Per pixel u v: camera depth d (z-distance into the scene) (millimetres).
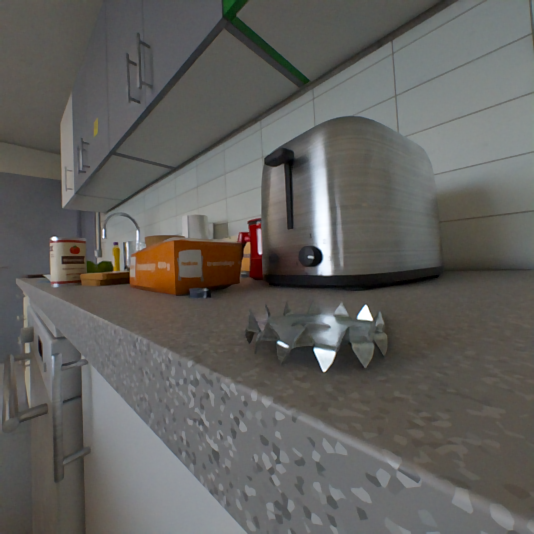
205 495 149
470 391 60
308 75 697
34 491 719
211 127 939
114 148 1070
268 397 62
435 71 517
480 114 469
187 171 1227
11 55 1893
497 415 51
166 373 100
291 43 592
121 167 1271
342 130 264
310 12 520
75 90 1613
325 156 268
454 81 495
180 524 172
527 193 427
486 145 463
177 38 658
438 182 515
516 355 80
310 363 81
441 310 149
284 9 511
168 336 120
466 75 482
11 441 1404
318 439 51
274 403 60
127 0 920
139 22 841
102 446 315
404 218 289
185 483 166
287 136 790
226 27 545
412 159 317
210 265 294
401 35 560
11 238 2751
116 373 147
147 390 114
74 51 1883
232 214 986
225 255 308
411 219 300
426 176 339
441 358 80
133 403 127
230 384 71
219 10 529
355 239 253
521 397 57
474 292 211
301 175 291
